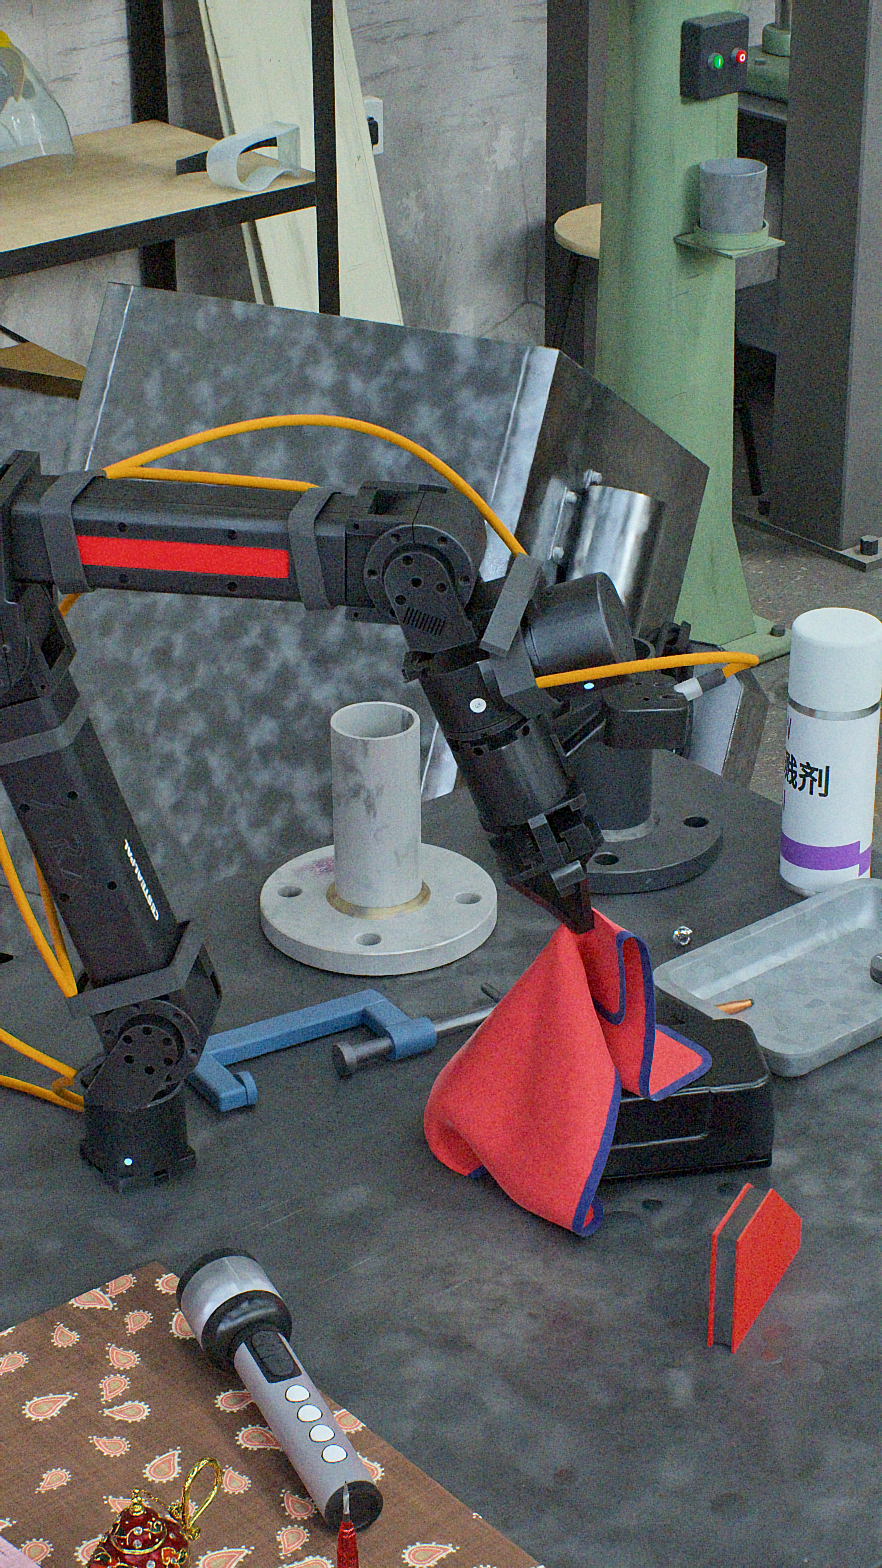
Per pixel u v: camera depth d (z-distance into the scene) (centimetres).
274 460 302.6
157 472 167.8
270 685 299.2
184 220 398.7
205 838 299.6
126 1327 168.6
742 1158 179.6
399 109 473.1
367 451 298.7
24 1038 196.6
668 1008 199.3
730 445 427.2
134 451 309.1
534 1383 164.1
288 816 296.4
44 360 421.2
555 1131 175.4
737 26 395.2
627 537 299.5
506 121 488.2
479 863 217.6
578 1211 174.9
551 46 487.4
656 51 396.4
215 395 306.3
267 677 299.5
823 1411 161.7
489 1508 154.9
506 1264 173.9
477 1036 179.0
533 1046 176.5
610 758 214.0
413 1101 189.4
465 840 220.8
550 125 493.3
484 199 491.0
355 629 296.5
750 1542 152.5
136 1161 180.1
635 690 168.6
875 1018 192.2
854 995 199.8
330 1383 164.2
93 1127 180.3
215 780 300.1
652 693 168.3
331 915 206.8
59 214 397.1
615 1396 163.0
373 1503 152.6
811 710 206.7
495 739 166.2
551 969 174.7
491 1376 164.6
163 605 305.2
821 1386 163.6
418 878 207.8
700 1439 159.7
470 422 294.8
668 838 216.6
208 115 449.9
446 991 201.5
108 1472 157.5
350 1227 177.3
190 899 213.2
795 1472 157.3
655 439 319.9
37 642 166.5
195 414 306.9
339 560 161.3
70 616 309.2
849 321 453.7
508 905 212.0
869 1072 192.0
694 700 323.7
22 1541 152.7
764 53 498.7
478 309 498.4
